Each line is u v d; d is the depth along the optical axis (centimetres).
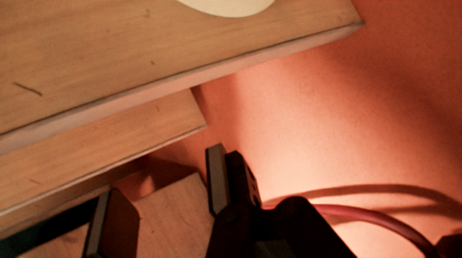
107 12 18.2
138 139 48.2
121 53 18.0
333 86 36.5
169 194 60.5
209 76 21.8
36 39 16.1
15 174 39.6
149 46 18.8
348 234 42.1
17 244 111.5
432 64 27.4
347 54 33.8
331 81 36.5
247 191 12.6
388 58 30.5
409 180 32.9
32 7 16.3
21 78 15.3
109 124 46.9
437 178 30.4
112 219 14.5
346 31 27.9
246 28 22.3
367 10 30.3
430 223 32.4
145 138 48.7
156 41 19.1
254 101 47.3
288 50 25.1
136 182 100.0
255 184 14.2
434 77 27.6
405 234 26.5
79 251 51.3
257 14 23.1
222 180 12.9
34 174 40.7
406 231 26.5
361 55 32.6
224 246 10.5
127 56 18.1
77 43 17.0
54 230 119.1
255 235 11.0
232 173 13.6
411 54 28.6
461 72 25.6
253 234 10.9
